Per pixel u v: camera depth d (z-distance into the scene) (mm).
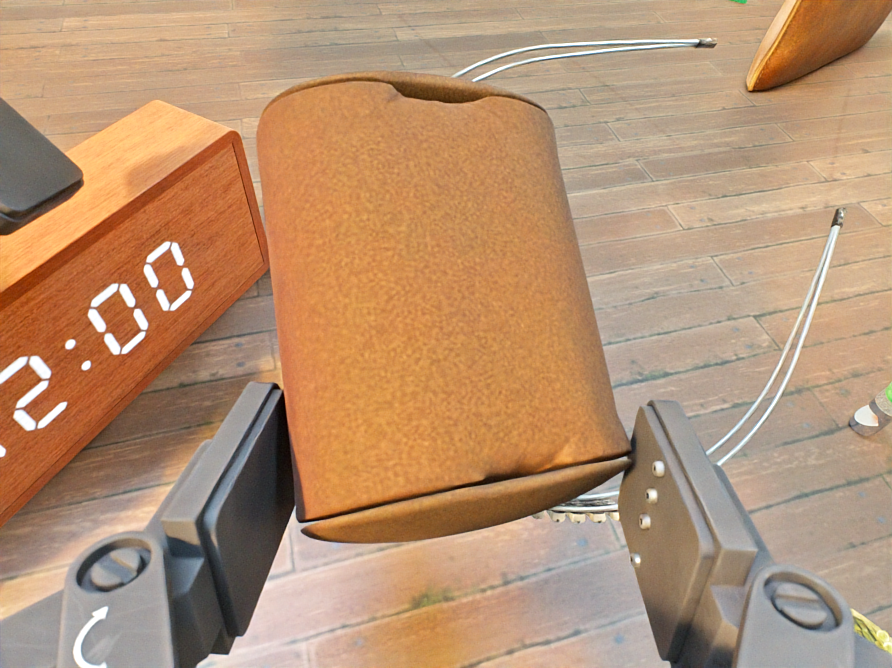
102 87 375
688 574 89
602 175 353
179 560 87
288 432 121
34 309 180
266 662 183
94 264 193
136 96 371
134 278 211
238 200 245
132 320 218
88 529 204
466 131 118
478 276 108
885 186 367
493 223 113
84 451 222
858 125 411
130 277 209
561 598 201
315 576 200
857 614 203
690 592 89
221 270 254
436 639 190
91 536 203
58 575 194
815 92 436
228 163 231
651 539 106
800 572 82
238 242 257
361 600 196
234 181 238
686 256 314
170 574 85
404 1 484
